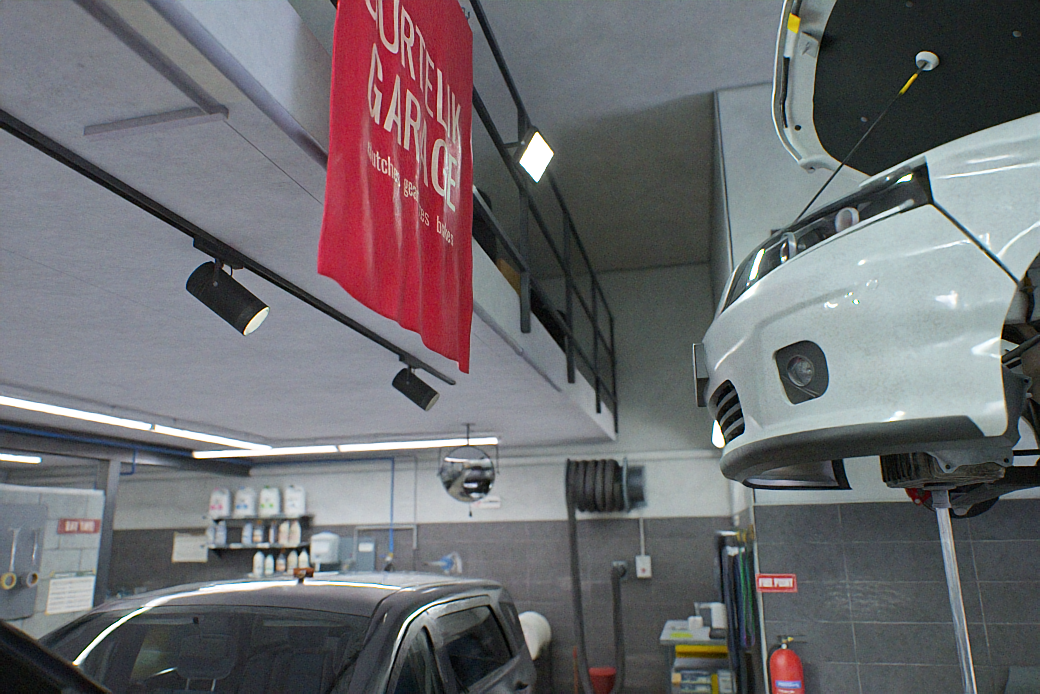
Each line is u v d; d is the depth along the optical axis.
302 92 1.583
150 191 1.855
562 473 7.276
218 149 1.660
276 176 1.789
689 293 7.388
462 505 7.446
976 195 1.432
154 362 3.647
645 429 7.179
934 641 3.574
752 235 4.267
